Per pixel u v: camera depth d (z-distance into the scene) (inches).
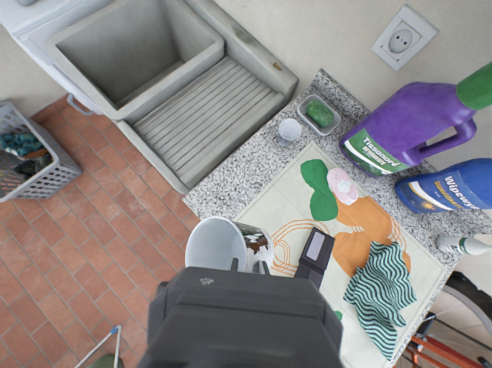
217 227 8.58
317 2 16.34
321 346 2.93
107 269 47.64
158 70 35.56
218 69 25.93
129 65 31.06
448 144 13.53
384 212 19.37
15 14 22.86
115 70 30.05
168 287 4.17
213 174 18.73
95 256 48.03
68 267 47.01
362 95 19.12
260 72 24.63
